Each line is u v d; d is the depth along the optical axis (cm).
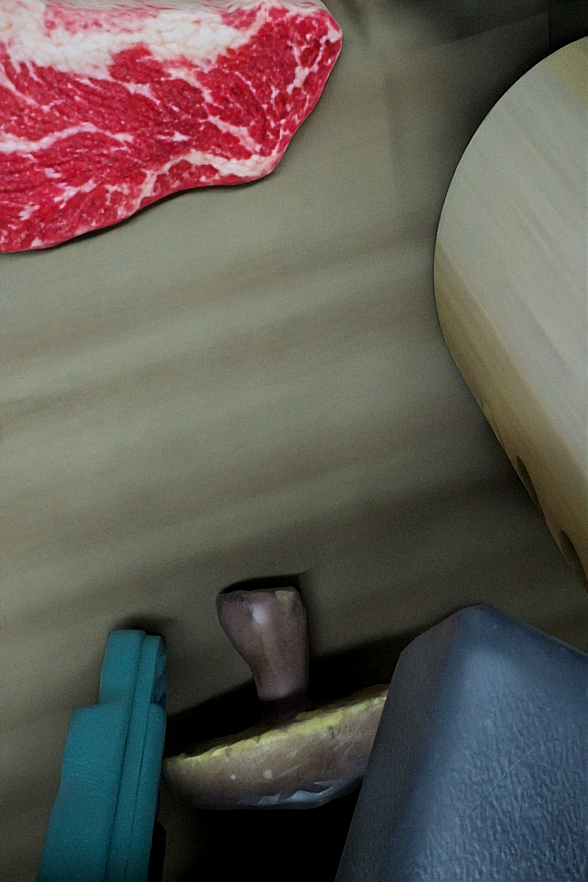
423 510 28.6
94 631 27.8
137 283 24.6
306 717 24.6
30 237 22.6
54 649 27.7
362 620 29.5
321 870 32.6
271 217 24.8
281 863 32.2
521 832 10.0
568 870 10.0
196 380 25.8
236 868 31.9
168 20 21.7
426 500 28.5
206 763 24.7
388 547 28.8
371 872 10.4
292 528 28.0
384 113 24.4
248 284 25.2
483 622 10.4
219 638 28.7
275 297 25.5
